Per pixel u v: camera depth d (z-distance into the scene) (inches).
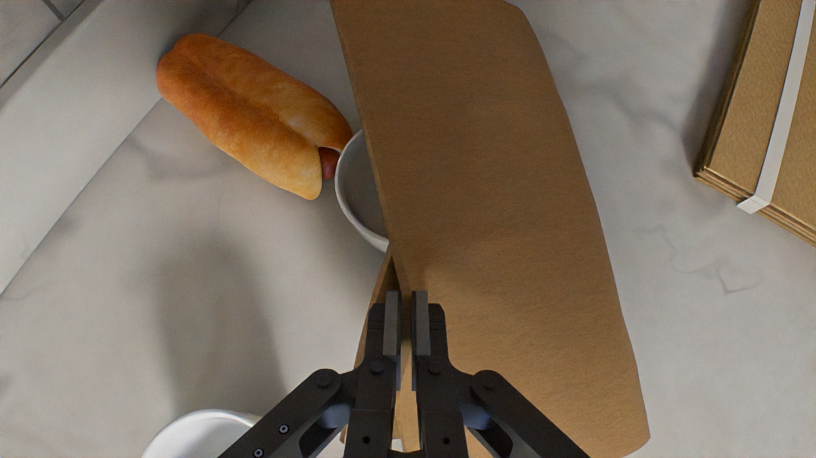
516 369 8.58
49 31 9.58
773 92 11.97
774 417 10.03
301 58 13.46
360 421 5.38
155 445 8.00
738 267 11.21
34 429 10.33
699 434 10.00
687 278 11.16
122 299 11.32
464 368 8.42
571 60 13.25
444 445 5.12
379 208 11.64
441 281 8.57
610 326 9.22
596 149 12.32
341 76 13.22
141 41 11.42
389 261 7.98
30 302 11.34
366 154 10.47
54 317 11.20
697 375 10.42
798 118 11.70
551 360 8.70
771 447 9.82
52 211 11.67
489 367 8.51
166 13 11.63
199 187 12.23
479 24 9.78
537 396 8.49
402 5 8.90
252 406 10.48
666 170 12.09
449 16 9.42
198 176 12.34
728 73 13.07
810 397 10.13
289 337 10.96
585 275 9.38
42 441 10.24
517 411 5.69
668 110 12.68
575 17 13.77
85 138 11.47
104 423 10.38
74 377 10.72
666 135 12.43
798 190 11.02
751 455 9.79
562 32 13.58
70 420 10.40
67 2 9.59
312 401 5.82
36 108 9.79
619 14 13.80
